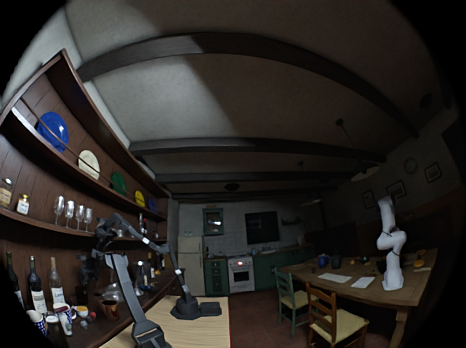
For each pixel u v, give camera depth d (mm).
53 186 372
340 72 596
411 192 1207
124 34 378
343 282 769
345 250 2938
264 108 1124
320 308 597
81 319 174
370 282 542
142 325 209
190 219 3576
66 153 469
